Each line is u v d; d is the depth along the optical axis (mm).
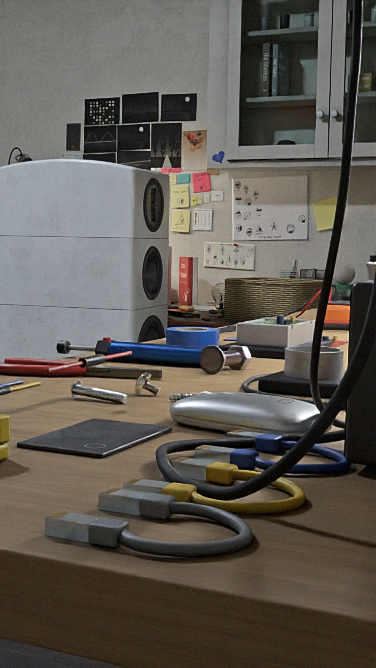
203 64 3304
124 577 359
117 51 3447
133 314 2327
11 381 820
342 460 530
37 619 378
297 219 3199
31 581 378
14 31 3633
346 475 513
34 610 379
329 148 2933
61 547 387
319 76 2928
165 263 2510
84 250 2349
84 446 559
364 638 319
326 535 409
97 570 364
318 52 2924
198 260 3373
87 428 611
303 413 601
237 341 1041
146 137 3422
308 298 2574
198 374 881
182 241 3395
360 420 512
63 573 371
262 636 336
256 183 3253
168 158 3390
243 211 3282
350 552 387
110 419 658
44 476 500
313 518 433
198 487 463
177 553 375
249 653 339
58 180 2357
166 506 426
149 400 737
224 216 3316
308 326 1076
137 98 3425
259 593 341
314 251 3184
